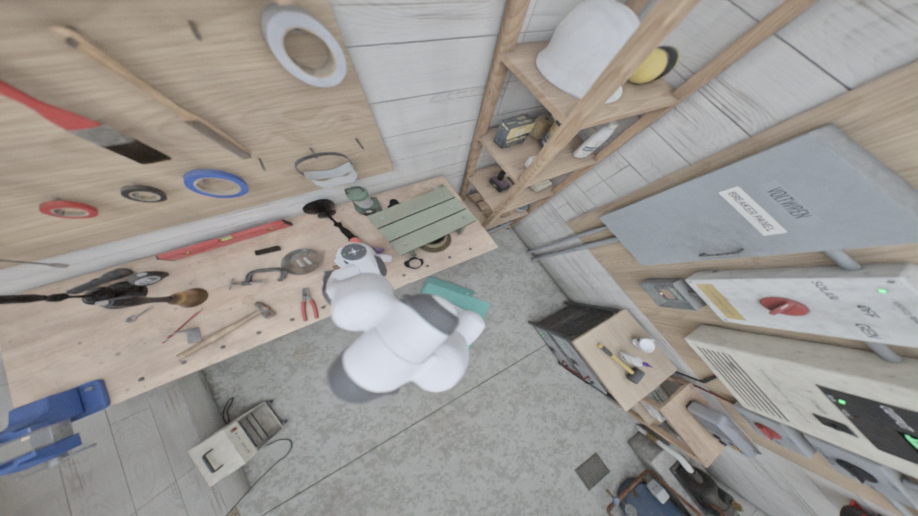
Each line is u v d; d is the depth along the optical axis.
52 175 0.414
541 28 0.551
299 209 0.880
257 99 0.432
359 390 0.255
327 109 0.510
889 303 0.464
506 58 0.535
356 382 0.257
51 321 0.678
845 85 0.426
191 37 0.320
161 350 0.698
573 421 1.608
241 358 1.409
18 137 0.347
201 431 1.184
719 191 0.580
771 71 0.483
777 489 1.153
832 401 0.601
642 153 0.788
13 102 0.311
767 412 0.783
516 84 0.704
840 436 0.635
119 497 0.861
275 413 1.348
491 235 2.006
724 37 0.509
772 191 0.502
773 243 0.550
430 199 0.802
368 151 0.699
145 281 0.720
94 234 0.579
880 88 0.393
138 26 0.292
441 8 0.425
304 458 1.302
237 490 1.171
